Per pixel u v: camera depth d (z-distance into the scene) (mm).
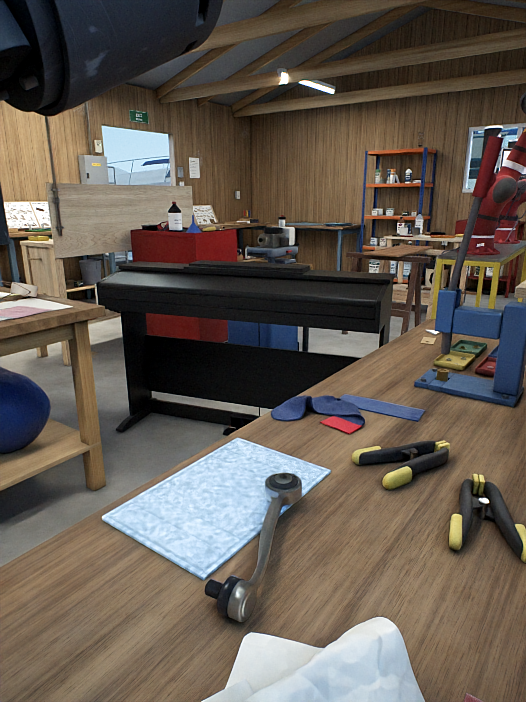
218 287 2220
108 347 4220
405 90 6315
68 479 2246
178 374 2799
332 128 7474
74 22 114
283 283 2206
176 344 2747
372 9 3398
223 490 720
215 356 2678
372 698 368
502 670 449
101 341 4396
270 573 566
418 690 401
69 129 5738
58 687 435
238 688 381
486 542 616
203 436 2645
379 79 6907
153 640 481
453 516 628
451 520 626
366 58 4998
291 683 349
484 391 1059
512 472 771
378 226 7432
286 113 7853
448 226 6852
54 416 2893
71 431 2213
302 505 691
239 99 7699
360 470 779
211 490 720
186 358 2749
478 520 658
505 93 6086
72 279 5872
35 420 2016
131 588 545
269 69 6926
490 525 647
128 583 553
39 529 1908
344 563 581
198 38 152
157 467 2343
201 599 530
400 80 6751
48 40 115
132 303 2363
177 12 135
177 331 3805
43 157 5549
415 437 885
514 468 783
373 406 1012
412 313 5402
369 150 7231
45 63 118
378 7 3372
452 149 6585
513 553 597
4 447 1961
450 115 6499
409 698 389
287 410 990
